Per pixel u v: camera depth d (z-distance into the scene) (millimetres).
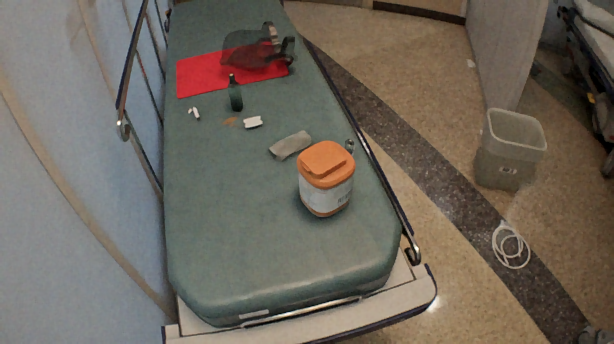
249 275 871
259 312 852
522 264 1511
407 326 1402
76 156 849
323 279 853
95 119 1040
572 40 2772
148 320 1068
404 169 2022
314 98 1325
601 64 1891
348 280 855
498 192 1844
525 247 1575
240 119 1271
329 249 908
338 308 916
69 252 690
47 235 611
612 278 1286
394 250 899
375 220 956
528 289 1407
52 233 635
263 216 991
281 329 885
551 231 1607
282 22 1771
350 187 942
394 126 2269
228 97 1363
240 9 1925
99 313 741
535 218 1686
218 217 996
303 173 898
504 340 1257
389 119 2317
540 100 2398
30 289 488
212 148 1182
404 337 1368
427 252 1649
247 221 982
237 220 986
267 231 957
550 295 1350
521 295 1395
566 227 1603
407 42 2998
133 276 1060
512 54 1808
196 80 1453
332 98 1323
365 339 1386
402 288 937
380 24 3245
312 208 965
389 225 941
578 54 2329
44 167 660
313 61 1506
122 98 1009
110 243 948
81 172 863
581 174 1847
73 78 894
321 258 892
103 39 1202
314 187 890
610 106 1793
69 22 879
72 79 886
